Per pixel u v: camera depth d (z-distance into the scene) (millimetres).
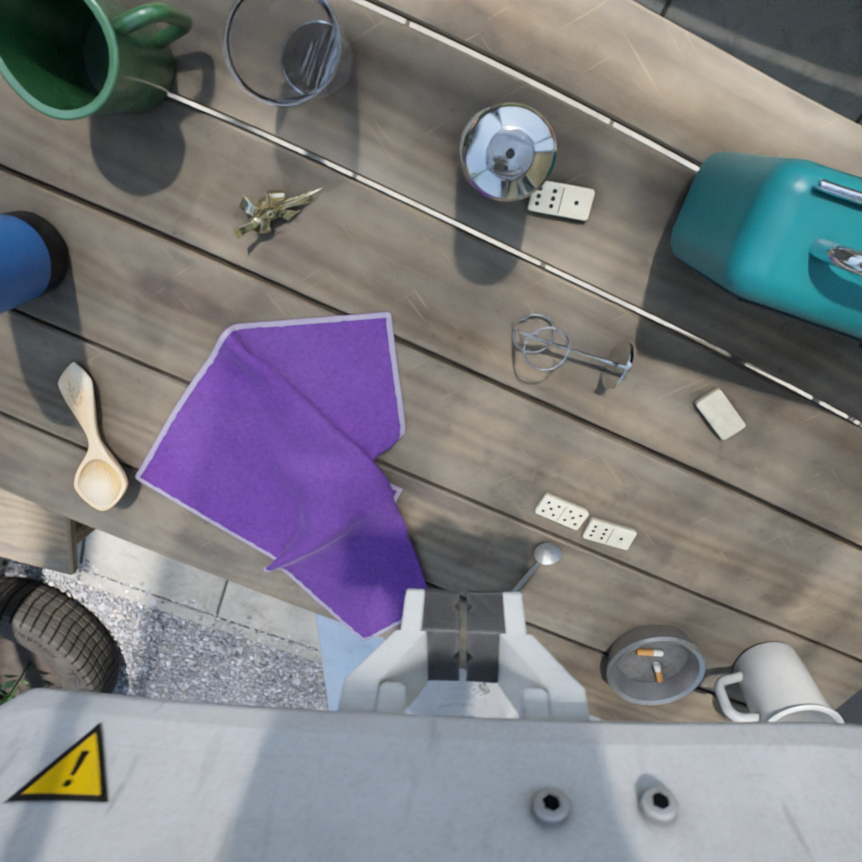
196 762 108
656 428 556
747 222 340
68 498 645
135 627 1778
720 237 367
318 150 470
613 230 481
